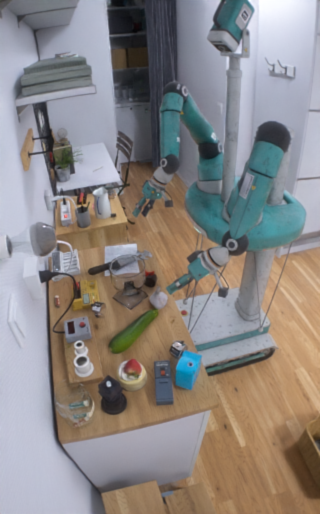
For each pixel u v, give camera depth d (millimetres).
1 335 525
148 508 846
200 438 889
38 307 924
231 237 792
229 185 1241
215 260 835
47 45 2249
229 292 2017
